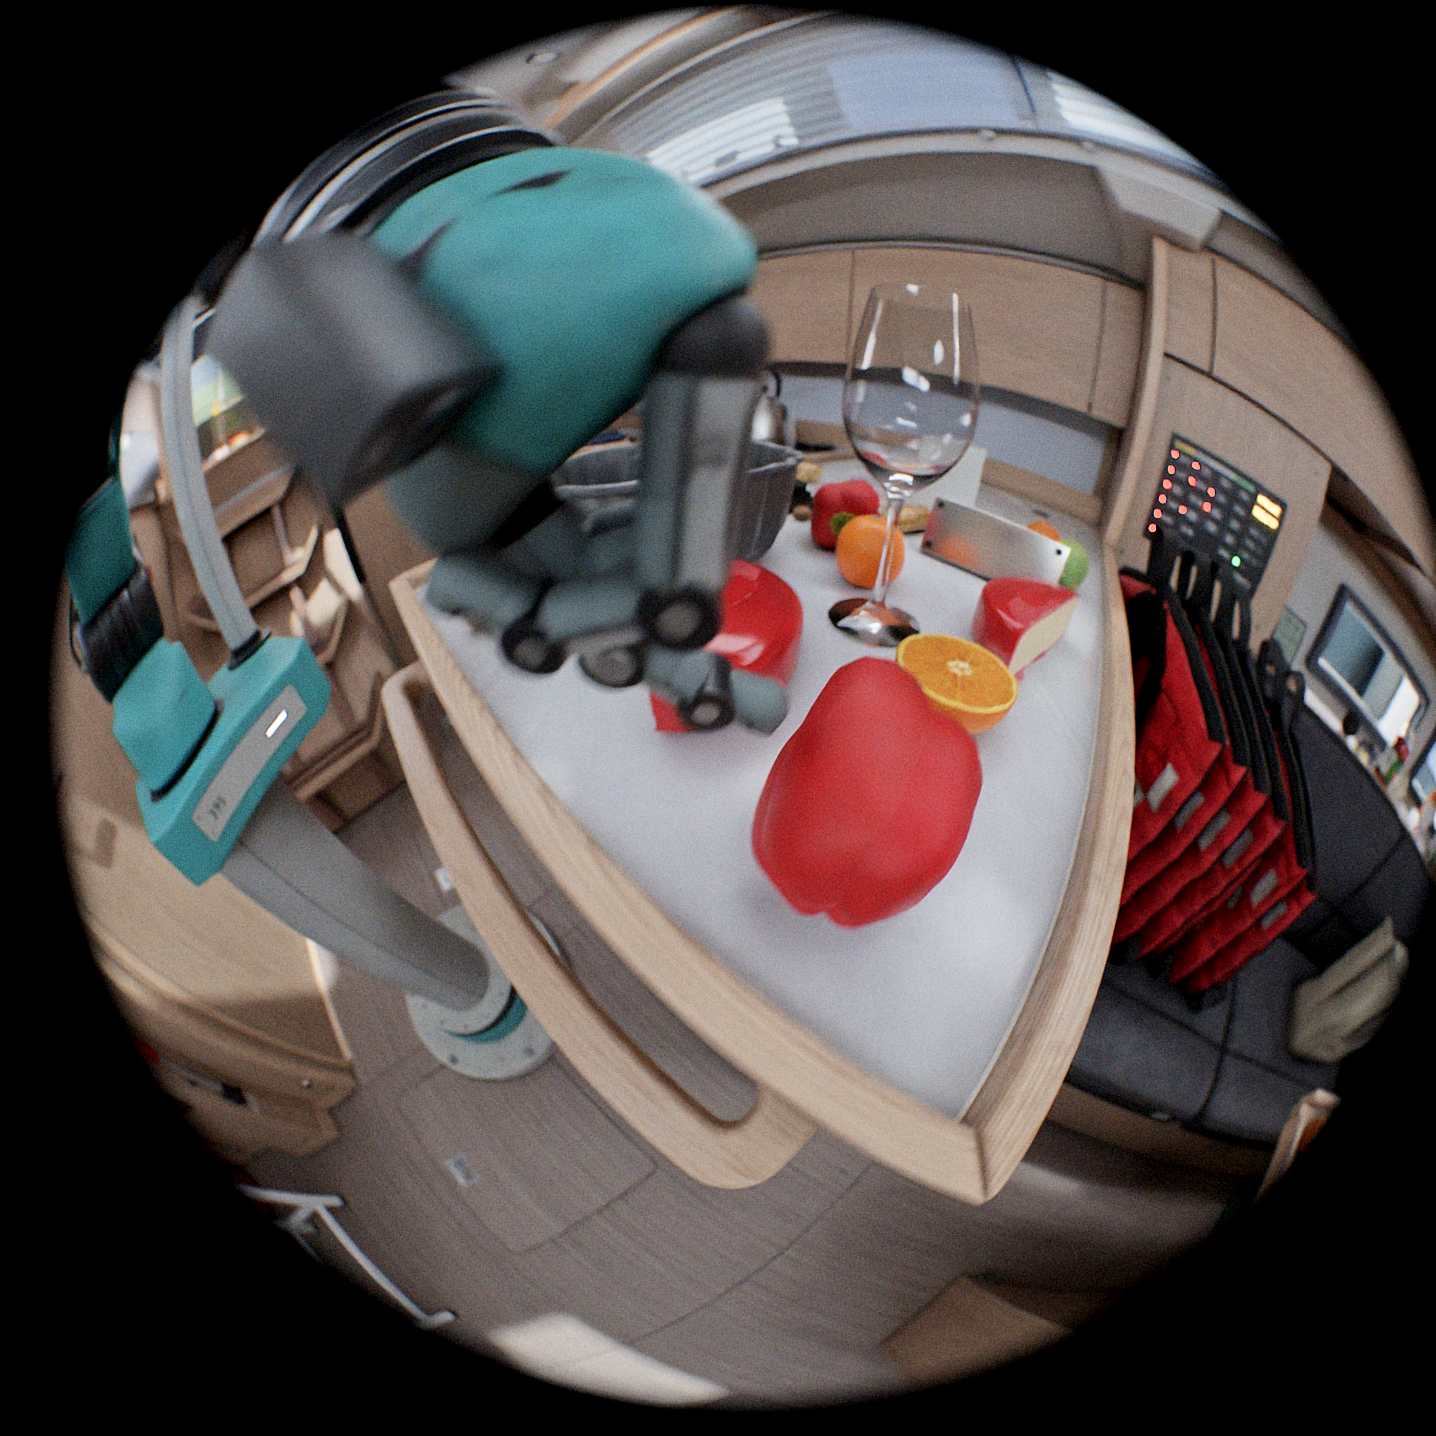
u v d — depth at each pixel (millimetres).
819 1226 404
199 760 153
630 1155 527
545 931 874
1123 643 273
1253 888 219
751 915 146
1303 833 150
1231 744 217
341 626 879
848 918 117
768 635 204
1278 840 187
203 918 276
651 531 56
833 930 142
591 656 92
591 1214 392
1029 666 271
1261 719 211
